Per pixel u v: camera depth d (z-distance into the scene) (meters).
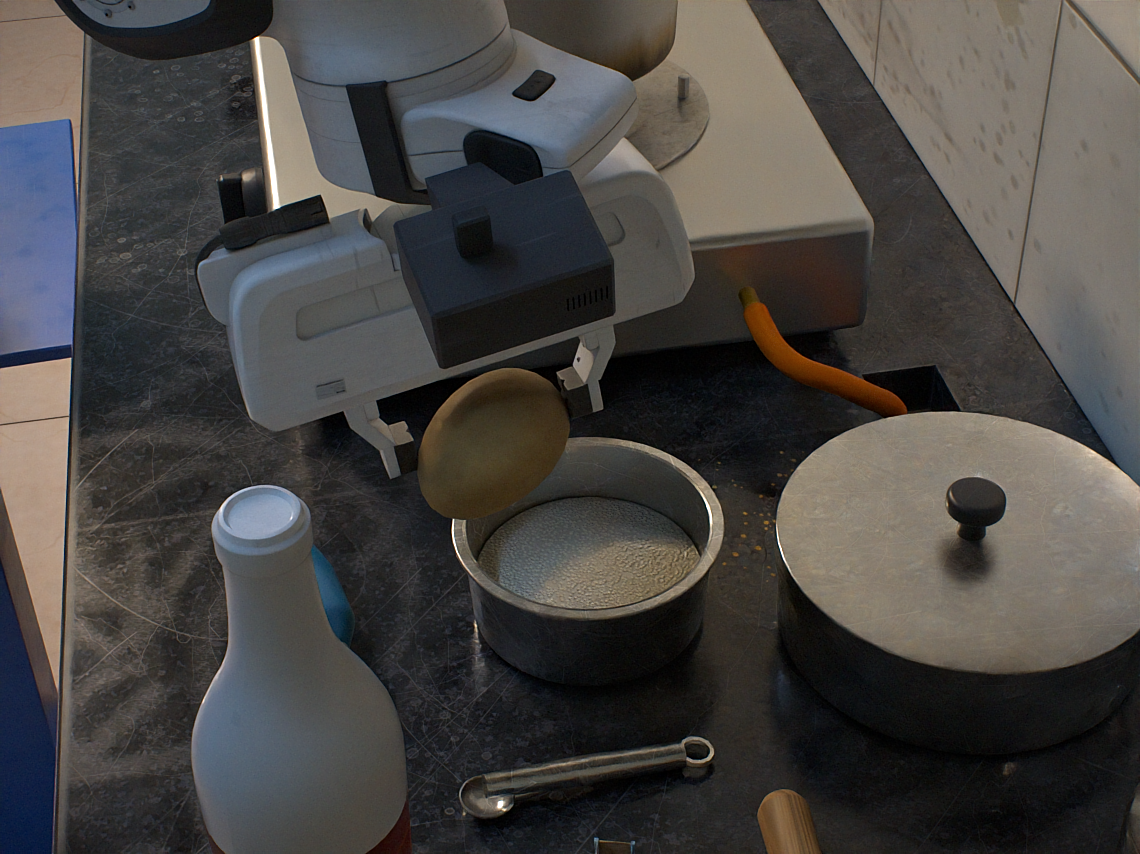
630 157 0.781
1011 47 1.169
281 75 1.279
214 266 0.755
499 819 0.901
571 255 0.638
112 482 1.103
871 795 0.907
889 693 0.913
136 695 0.969
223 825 0.705
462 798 0.898
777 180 1.159
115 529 1.071
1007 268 1.224
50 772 1.777
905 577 0.931
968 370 1.169
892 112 1.413
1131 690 0.956
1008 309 1.218
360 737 0.695
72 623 1.012
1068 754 0.924
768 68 1.271
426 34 0.694
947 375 1.165
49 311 1.383
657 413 1.142
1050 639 0.895
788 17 1.547
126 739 0.946
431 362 0.791
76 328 1.225
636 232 0.789
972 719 0.905
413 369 0.790
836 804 0.903
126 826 0.903
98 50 1.529
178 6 0.695
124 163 1.388
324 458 1.116
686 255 0.800
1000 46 1.186
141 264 1.282
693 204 1.139
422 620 1.008
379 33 0.691
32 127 1.597
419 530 1.064
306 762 0.684
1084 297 1.109
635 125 1.213
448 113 0.700
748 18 1.329
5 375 2.591
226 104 1.454
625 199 0.774
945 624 0.905
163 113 1.445
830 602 0.918
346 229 0.768
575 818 0.900
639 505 1.035
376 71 0.696
